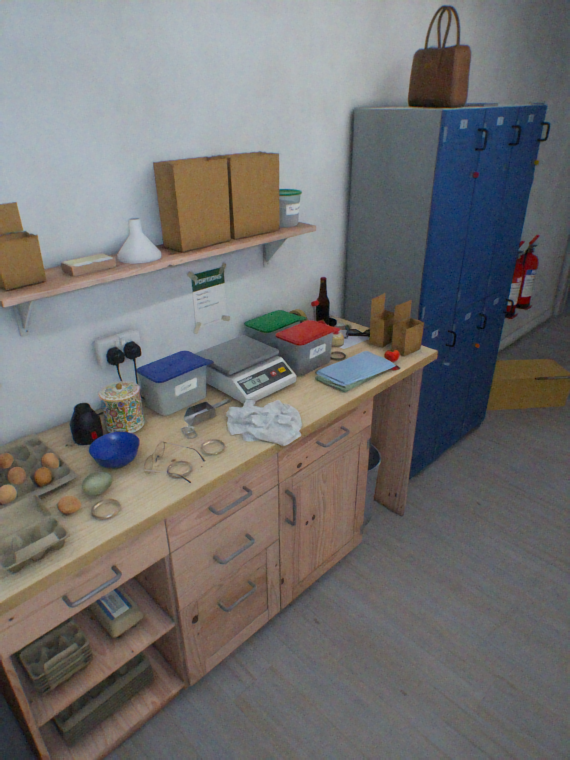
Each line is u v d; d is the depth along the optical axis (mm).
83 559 1229
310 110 2027
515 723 1745
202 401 1835
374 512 2632
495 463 2968
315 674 1900
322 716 1771
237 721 1760
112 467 1476
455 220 2201
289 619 2100
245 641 2018
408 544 2442
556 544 2432
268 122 1906
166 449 1588
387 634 2037
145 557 1407
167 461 1535
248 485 1618
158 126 1620
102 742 1598
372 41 2137
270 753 1673
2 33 1267
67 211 1512
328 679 1883
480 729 1730
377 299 2182
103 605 1587
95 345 1703
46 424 1686
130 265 1541
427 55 2058
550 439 3167
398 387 2338
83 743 1596
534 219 3891
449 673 1898
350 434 1949
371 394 1910
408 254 2208
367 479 2376
